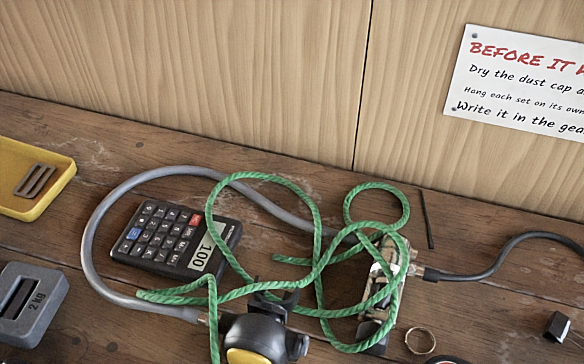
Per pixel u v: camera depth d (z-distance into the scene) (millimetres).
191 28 759
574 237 774
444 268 741
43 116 923
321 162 868
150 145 882
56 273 697
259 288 640
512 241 757
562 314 679
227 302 706
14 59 911
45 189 819
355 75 734
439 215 797
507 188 793
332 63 732
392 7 651
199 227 758
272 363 596
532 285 725
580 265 745
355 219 791
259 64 768
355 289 719
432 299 711
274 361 592
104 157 865
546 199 786
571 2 588
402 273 670
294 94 788
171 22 762
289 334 609
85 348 666
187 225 761
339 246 766
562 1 590
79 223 784
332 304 705
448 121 742
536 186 775
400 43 681
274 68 766
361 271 737
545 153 732
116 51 831
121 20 786
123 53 829
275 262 745
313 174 845
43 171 837
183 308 635
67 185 828
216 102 844
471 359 660
